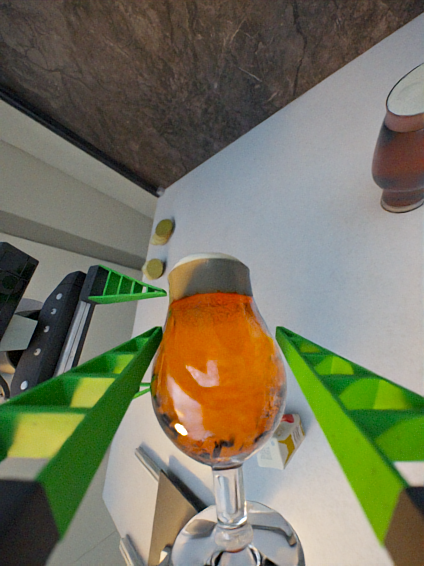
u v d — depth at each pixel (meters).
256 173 0.522
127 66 0.456
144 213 1.223
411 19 0.345
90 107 0.559
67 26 0.397
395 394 0.058
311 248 0.373
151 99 0.524
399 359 0.257
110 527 0.937
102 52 0.435
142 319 0.751
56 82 0.502
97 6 0.367
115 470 0.634
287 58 0.416
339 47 0.391
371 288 0.295
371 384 0.062
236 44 0.402
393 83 0.342
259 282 0.433
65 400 0.065
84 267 0.935
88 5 0.366
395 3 0.330
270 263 0.426
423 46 0.324
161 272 0.699
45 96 0.539
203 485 0.406
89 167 0.864
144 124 0.596
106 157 0.728
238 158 0.589
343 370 0.073
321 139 0.414
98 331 0.963
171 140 0.643
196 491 0.414
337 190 0.365
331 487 0.271
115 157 0.737
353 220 0.335
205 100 0.514
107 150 0.708
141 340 0.092
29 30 0.408
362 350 0.285
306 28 0.370
